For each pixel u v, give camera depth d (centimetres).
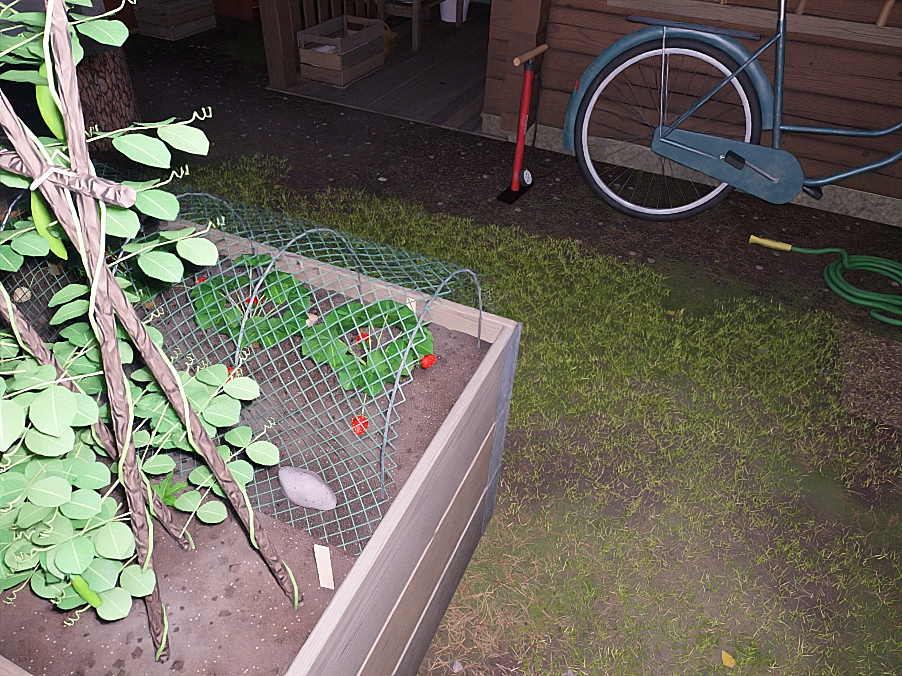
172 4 419.2
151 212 44.6
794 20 240.2
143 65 387.5
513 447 166.8
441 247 241.2
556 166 301.9
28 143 35.4
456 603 133.3
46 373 43.7
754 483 161.1
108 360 44.3
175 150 296.9
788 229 264.0
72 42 39.1
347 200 266.8
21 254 52.9
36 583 65.0
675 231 258.7
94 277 39.9
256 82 373.0
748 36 215.2
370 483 90.1
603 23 275.0
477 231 248.7
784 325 212.3
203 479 71.6
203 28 449.9
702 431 174.2
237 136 312.1
